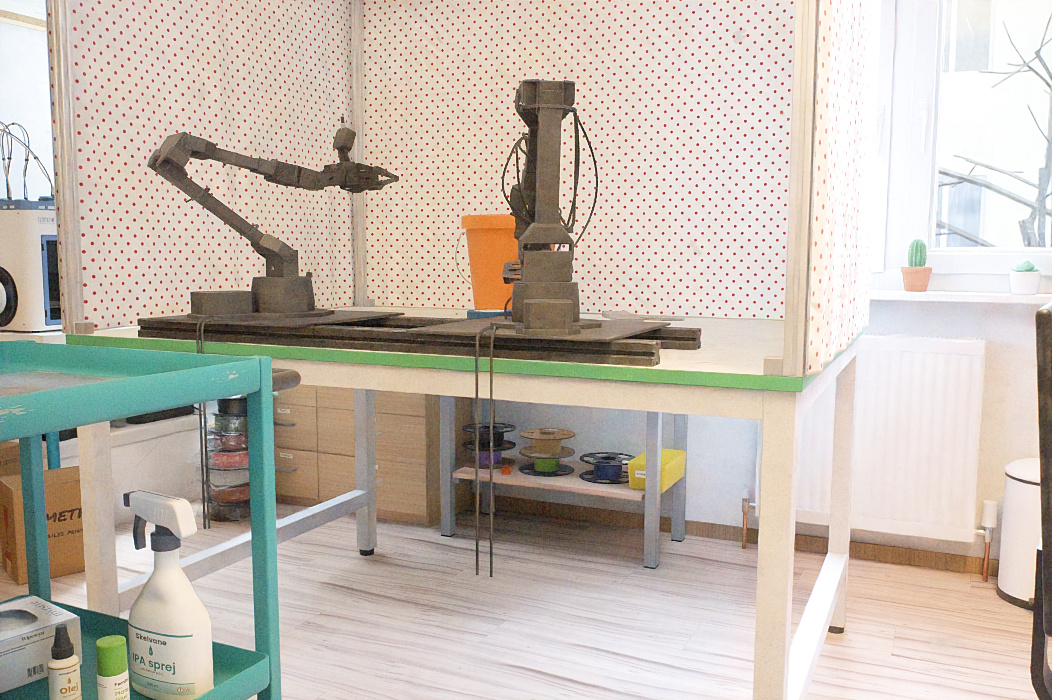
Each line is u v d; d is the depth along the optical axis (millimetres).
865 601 2702
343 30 2912
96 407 860
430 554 3109
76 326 2019
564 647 2384
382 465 3445
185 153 1783
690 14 2529
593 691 2145
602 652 2355
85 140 2059
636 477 3023
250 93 2541
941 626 2520
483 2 2783
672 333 1764
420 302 2975
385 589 2786
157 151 1811
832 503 2441
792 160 1361
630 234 2666
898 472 2904
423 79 2891
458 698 2108
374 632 2471
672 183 2602
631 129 2631
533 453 3252
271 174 1930
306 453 3594
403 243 2985
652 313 2658
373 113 2977
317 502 3650
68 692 1028
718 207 2552
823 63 1364
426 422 3350
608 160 2666
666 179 2609
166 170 1781
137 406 904
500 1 2757
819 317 1423
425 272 2961
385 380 1709
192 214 2376
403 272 2996
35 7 3533
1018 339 2822
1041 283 2780
